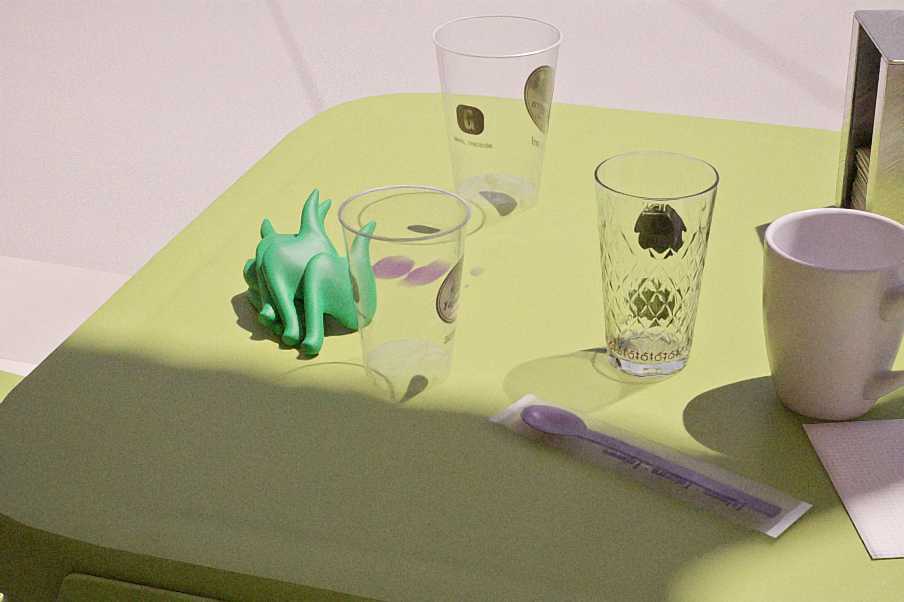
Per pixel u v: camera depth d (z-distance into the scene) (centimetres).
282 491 93.8
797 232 101.0
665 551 88.6
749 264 118.0
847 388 97.8
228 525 91.2
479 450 97.3
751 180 130.8
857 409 99.3
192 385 104.1
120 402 102.4
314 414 100.9
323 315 111.9
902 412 100.6
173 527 90.9
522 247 120.7
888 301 94.5
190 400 102.5
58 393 103.5
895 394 102.4
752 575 86.7
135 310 112.8
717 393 102.7
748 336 108.9
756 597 85.1
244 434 99.1
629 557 88.2
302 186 130.5
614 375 104.7
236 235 123.1
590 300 113.5
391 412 101.1
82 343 108.9
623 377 104.5
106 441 98.5
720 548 88.8
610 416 100.5
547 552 88.6
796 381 98.7
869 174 116.0
